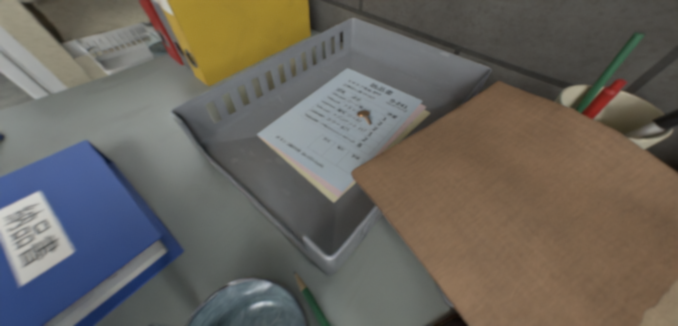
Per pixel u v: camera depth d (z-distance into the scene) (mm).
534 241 194
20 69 1085
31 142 355
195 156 342
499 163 232
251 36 456
